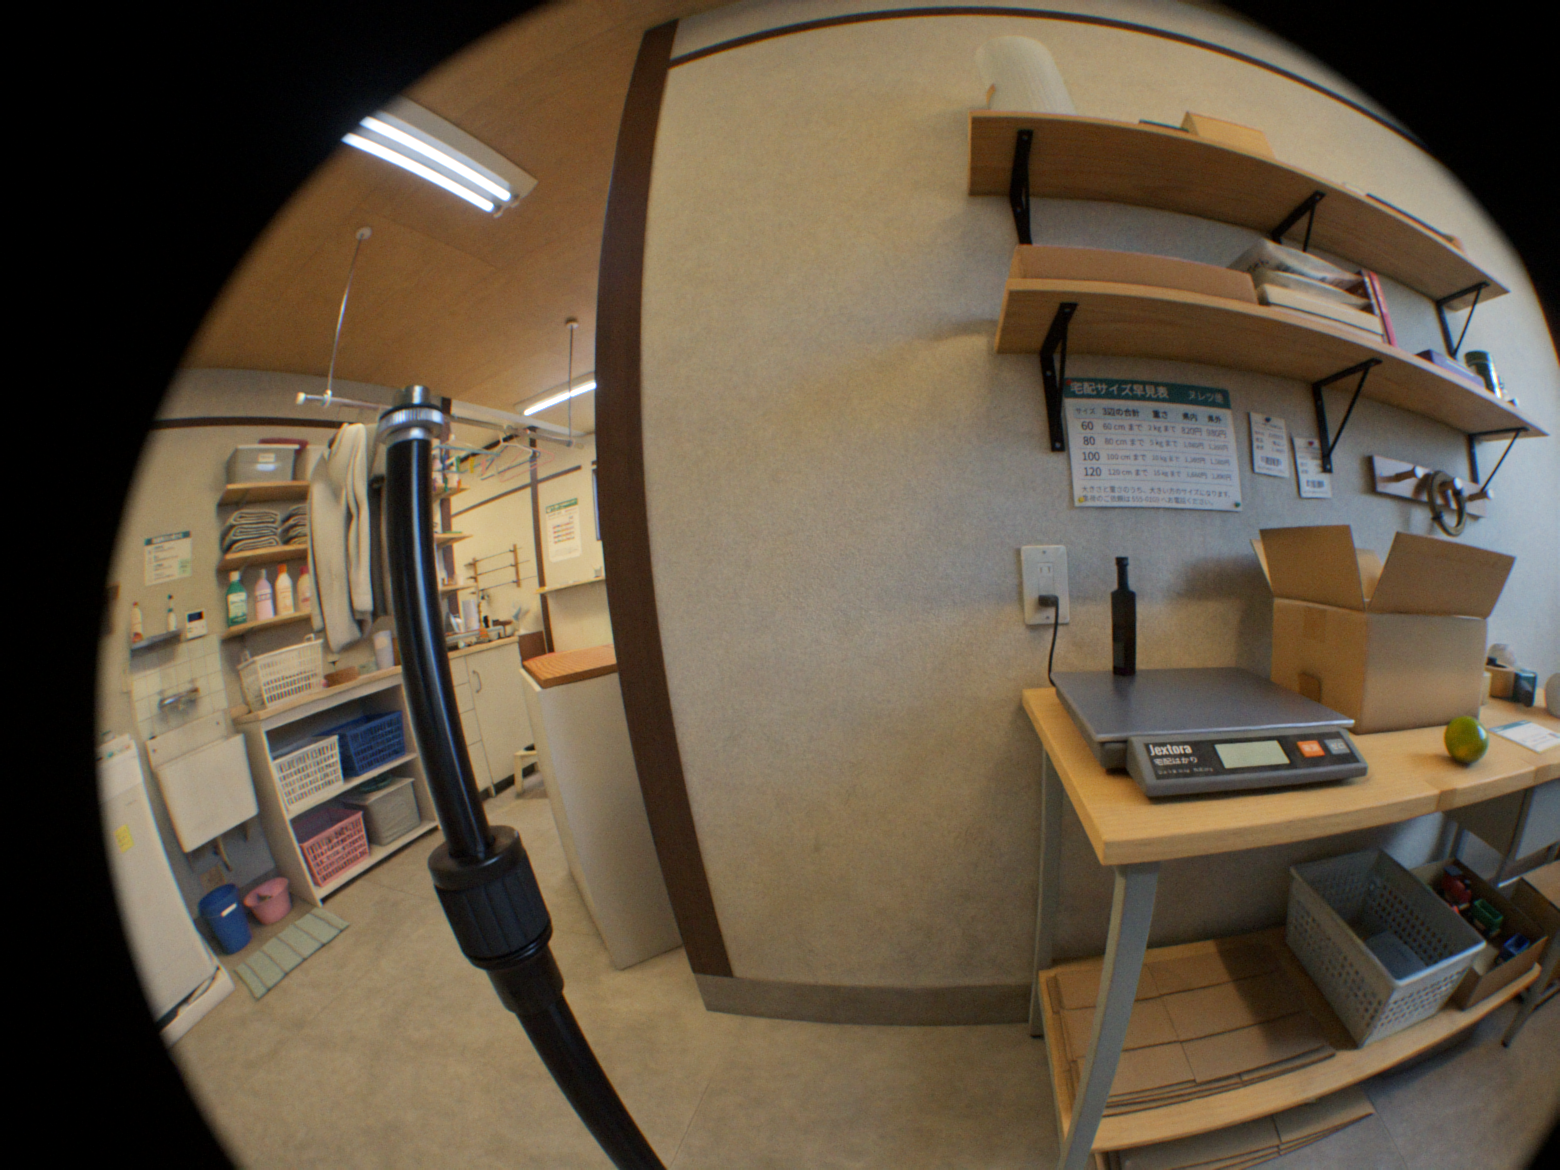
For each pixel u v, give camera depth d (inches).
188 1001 18.44
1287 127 16.40
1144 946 16.50
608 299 28.96
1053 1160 27.04
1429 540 14.28
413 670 5.37
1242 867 34.89
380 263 36.84
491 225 43.68
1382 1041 20.31
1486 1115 13.07
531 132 28.35
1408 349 21.71
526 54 14.46
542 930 6.84
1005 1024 40.71
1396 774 14.68
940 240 26.22
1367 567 25.53
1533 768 11.47
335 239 24.67
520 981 6.44
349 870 62.19
